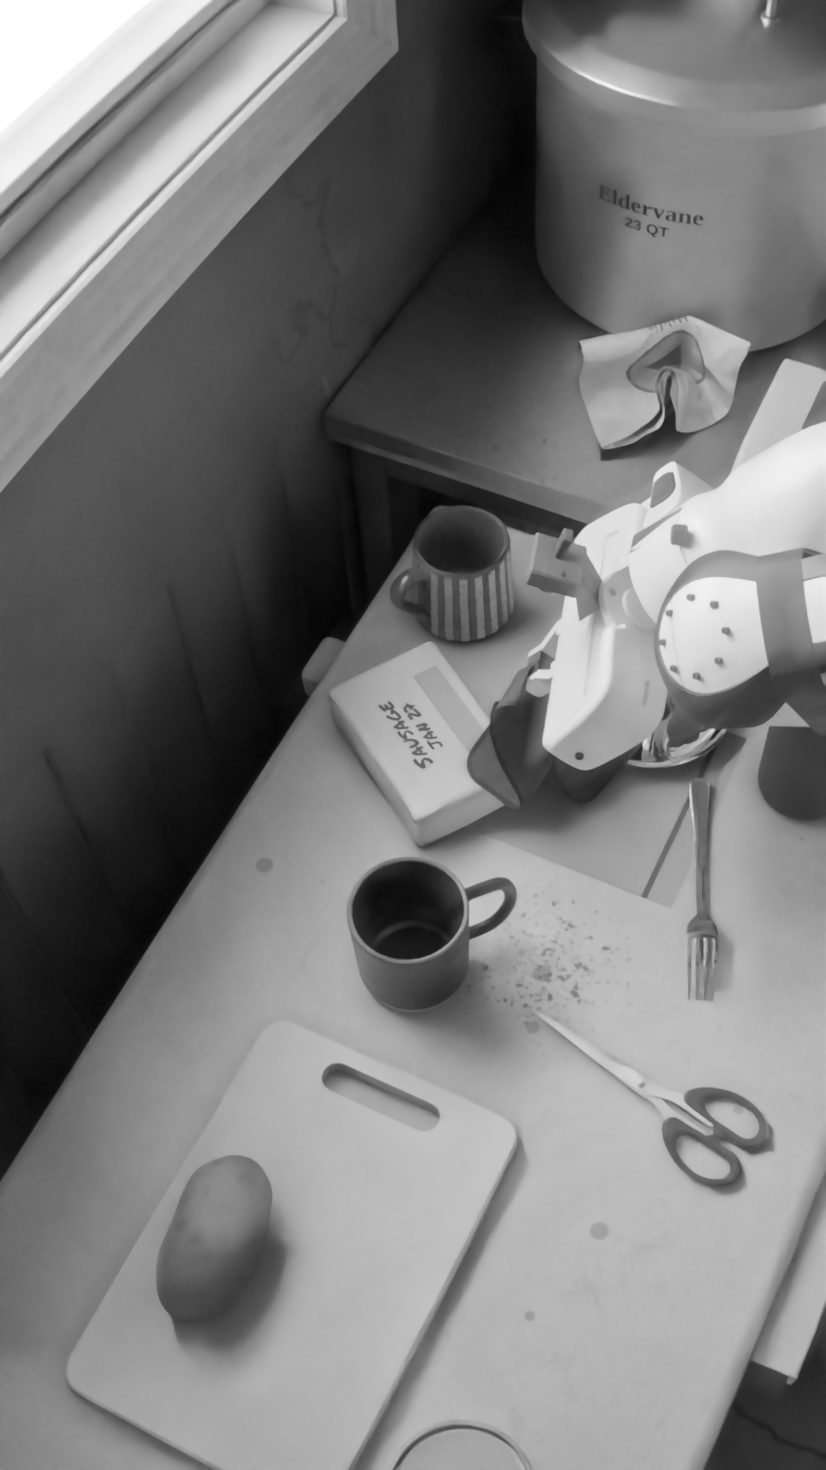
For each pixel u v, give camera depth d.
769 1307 0.985
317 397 1.381
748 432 1.239
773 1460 1.679
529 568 1.008
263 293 1.216
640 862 1.173
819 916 1.140
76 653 1.153
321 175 1.229
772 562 0.820
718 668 0.832
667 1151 1.044
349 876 1.180
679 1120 1.048
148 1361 0.962
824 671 0.810
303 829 1.205
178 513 1.222
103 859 1.317
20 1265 1.017
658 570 0.974
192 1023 1.116
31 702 1.118
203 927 1.161
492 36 1.434
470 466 1.357
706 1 1.208
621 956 1.130
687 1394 0.948
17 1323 0.994
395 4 1.189
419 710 1.206
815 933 1.132
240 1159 0.993
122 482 1.125
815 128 1.196
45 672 1.121
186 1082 1.090
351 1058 1.078
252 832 1.206
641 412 1.370
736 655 0.825
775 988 1.109
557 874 1.172
